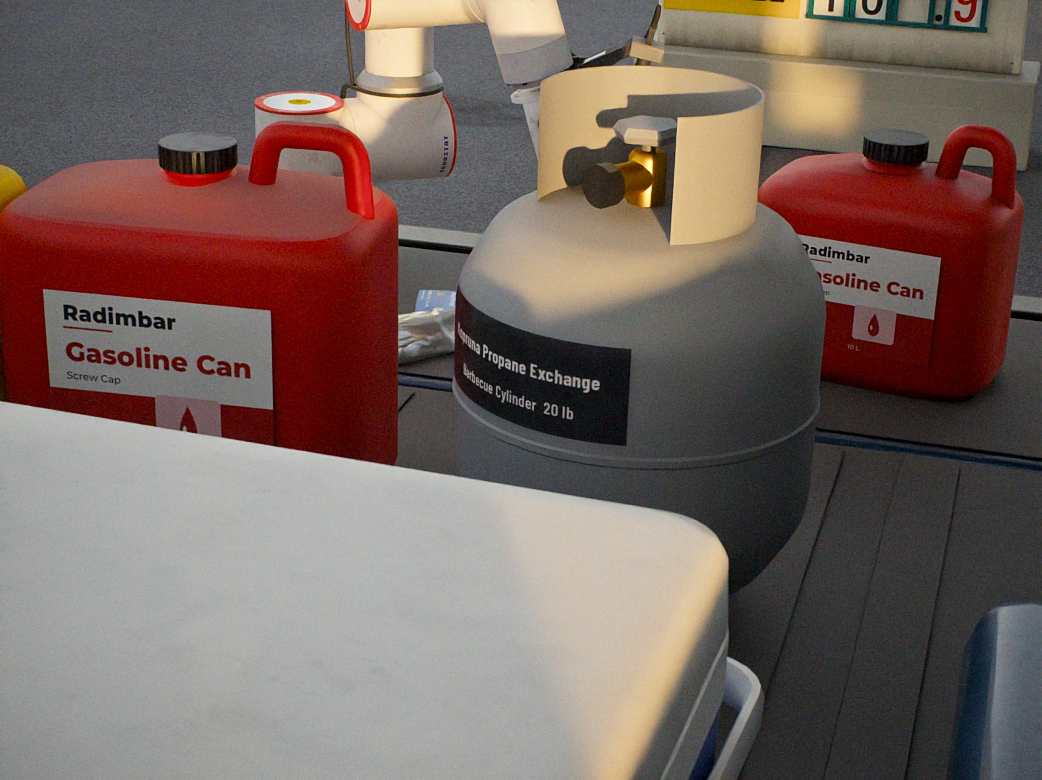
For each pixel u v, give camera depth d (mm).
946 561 1759
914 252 2057
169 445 976
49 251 1693
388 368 1818
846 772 1423
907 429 2039
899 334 2096
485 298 1500
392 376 1838
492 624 811
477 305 1507
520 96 2055
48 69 7266
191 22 8172
